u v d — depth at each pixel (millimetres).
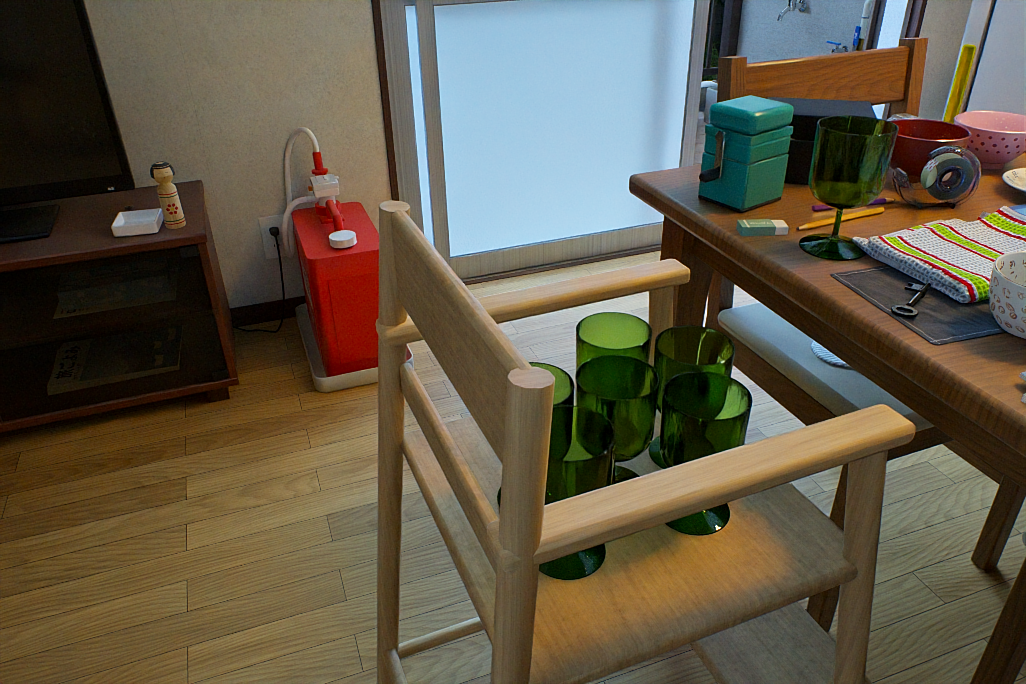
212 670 1230
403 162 2211
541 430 486
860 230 929
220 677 1219
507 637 559
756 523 761
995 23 1790
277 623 1307
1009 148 1068
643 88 2337
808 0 3605
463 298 578
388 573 991
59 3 1517
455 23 2056
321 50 1935
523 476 498
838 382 1128
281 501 1567
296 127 2001
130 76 1816
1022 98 1805
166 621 1314
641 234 2577
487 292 2354
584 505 564
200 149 1945
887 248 829
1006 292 686
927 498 1539
